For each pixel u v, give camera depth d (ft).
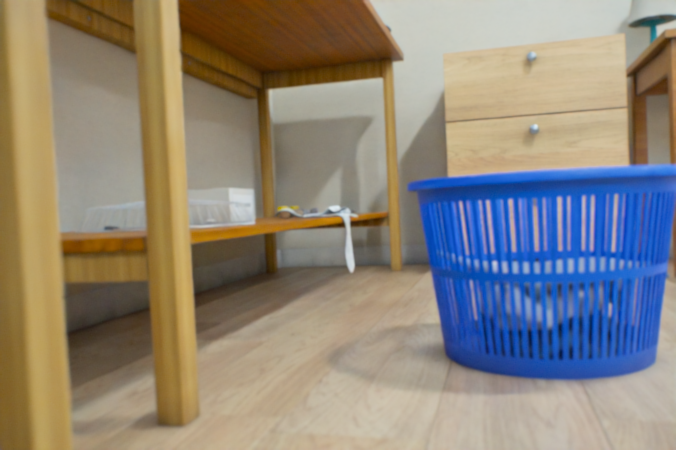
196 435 2.330
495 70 6.805
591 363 2.801
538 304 3.007
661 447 2.019
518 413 2.405
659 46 6.138
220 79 7.079
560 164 6.669
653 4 7.097
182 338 2.427
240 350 3.737
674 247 5.986
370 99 8.716
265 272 8.469
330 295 5.929
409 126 8.587
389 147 7.781
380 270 8.018
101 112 5.138
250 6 5.537
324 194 8.954
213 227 3.428
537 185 2.698
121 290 5.255
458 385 2.810
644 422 2.247
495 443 2.118
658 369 2.916
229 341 4.014
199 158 6.803
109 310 5.084
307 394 2.782
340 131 8.851
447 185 2.906
